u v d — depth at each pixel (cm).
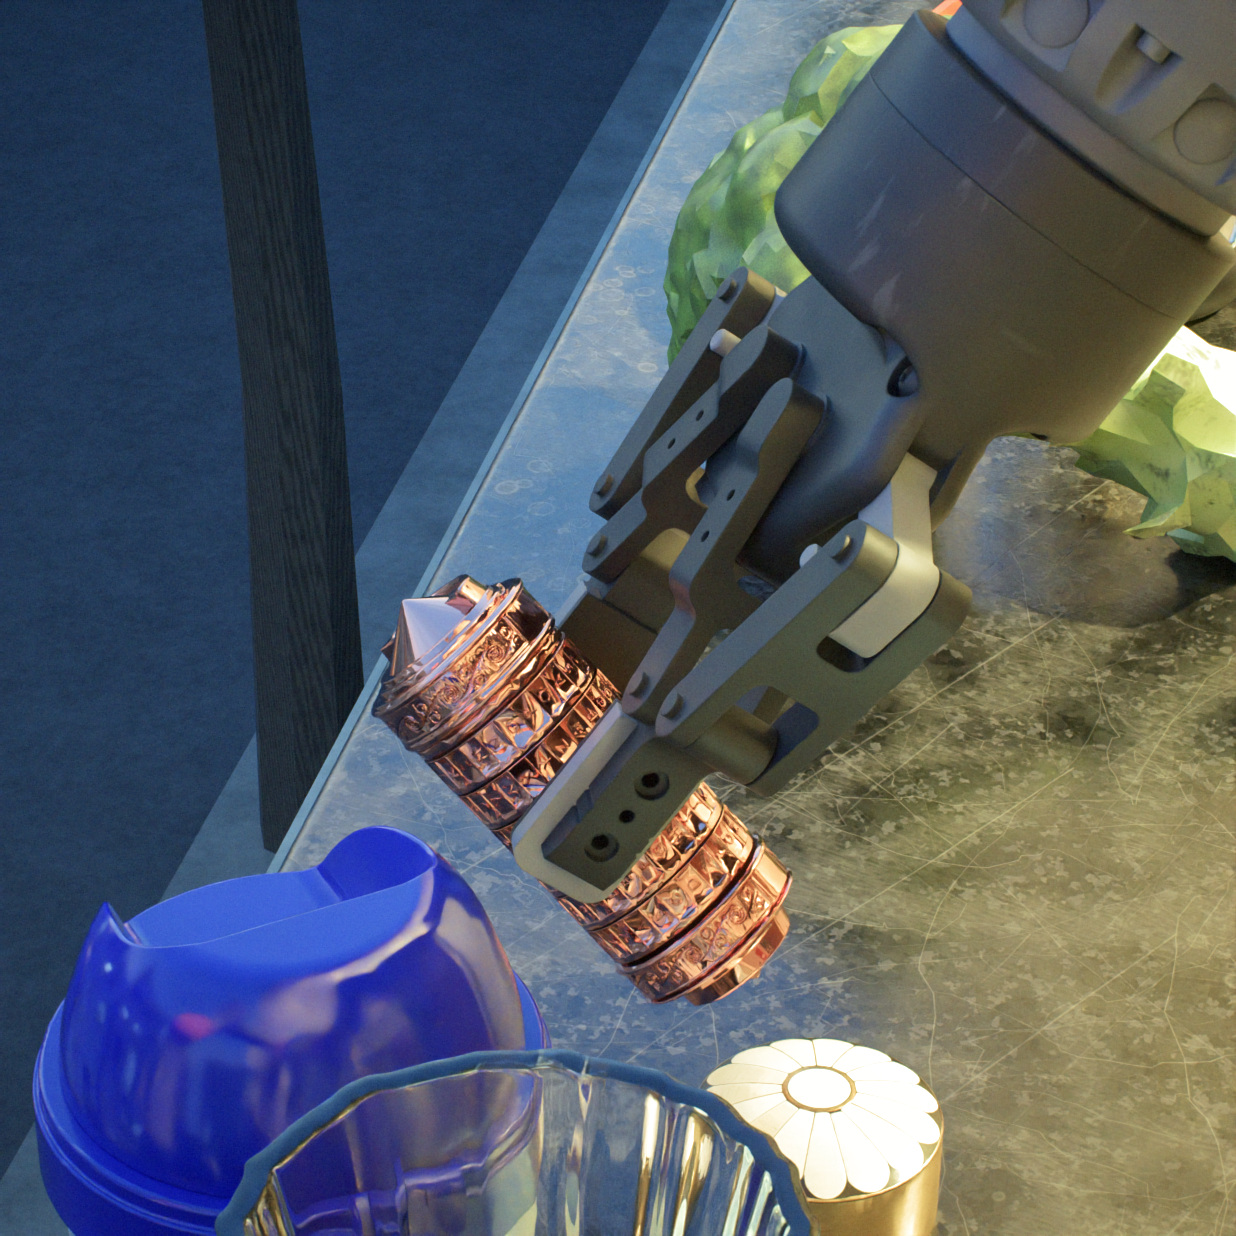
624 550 66.9
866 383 61.1
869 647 58.8
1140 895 77.0
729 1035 72.4
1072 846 78.6
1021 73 59.0
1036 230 58.6
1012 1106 70.6
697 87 116.8
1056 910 76.5
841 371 62.4
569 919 75.9
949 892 77.0
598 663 68.0
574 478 93.1
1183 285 60.1
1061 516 91.7
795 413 61.5
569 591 88.0
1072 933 75.7
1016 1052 72.1
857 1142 65.5
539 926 75.6
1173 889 77.2
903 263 59.3
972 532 90.9
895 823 79.3
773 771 60.8
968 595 58.6
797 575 59.2
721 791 80.3
